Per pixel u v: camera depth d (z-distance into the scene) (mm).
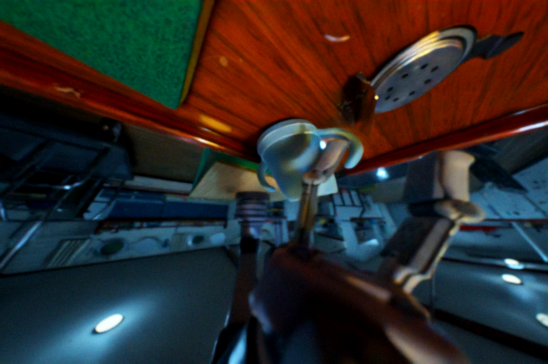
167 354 719
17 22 52
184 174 1820
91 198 1490
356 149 102
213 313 1017
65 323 879
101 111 98
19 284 1218
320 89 100
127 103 104
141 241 1918
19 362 658
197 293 1249
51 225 1559
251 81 95
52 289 1187
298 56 80
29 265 1394
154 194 1841
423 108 117
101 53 61
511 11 62
